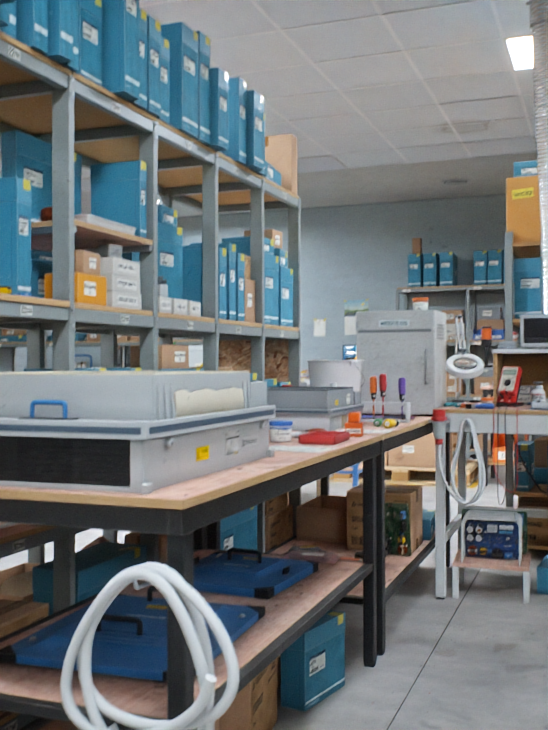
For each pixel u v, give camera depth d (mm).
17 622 2370
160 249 3402
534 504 4731
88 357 11927
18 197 2528
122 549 2955
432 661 3056
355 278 10571
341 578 2790
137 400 1753
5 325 3086
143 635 2049
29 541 2390
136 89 2848
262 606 2369
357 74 5833
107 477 1715
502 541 3942
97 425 1705
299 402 3271
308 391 3259
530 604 3775
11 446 1793
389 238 10420
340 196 10076
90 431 1709
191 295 3654
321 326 10725
